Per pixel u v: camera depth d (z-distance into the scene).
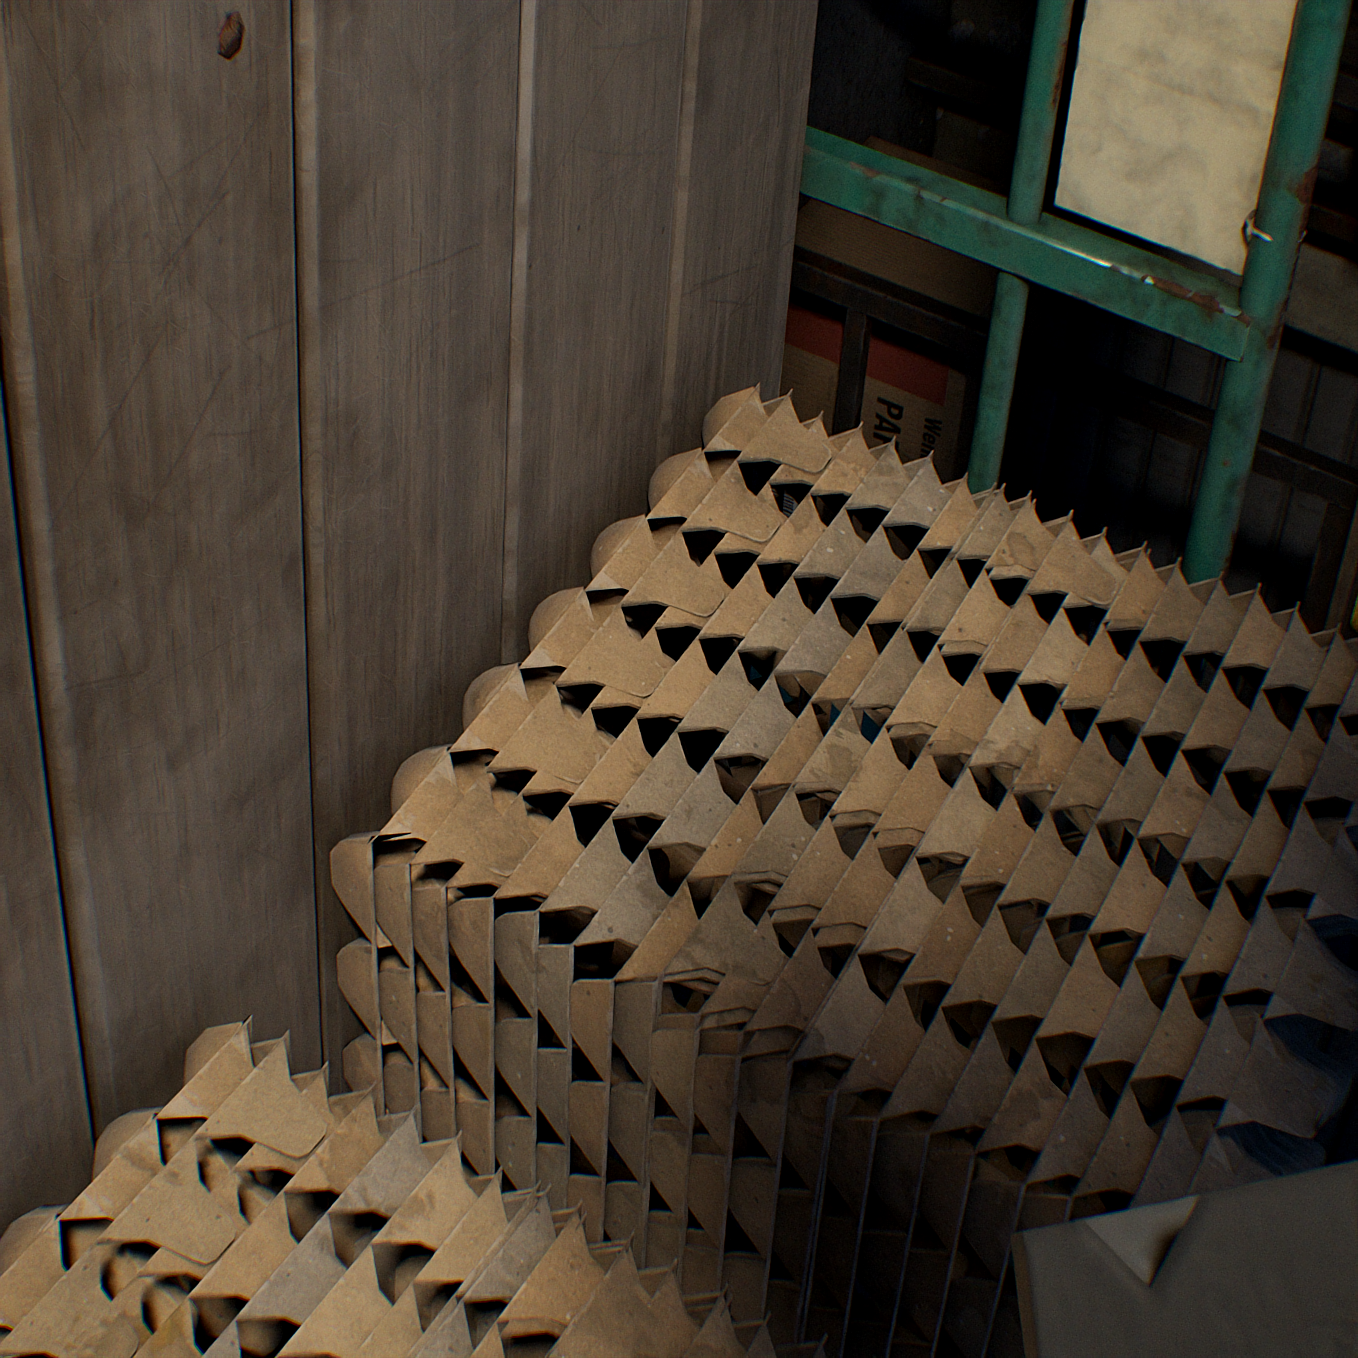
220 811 0.746
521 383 0.849
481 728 0.844
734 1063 0.750
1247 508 3.364
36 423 0.593
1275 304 0.949
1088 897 0.801
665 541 0.968
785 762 0.843
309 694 0.787
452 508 0.829
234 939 0.781
